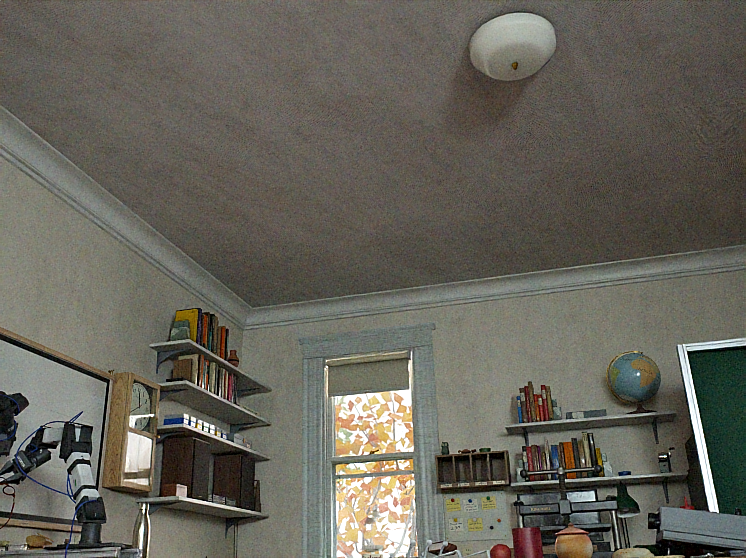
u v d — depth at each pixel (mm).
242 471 4687
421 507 4698
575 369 4775
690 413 3636
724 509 3491
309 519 4858
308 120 3282
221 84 3030
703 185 3934
